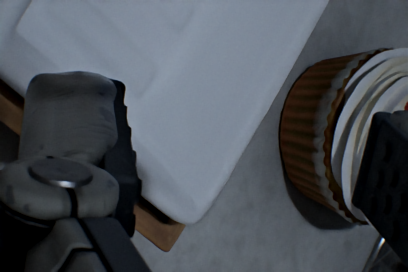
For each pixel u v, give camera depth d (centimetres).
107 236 8.2
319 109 32.3
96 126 10.6
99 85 12.0
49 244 8.3
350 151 31.2
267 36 27.0
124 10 26.0
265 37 27.0
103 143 10.2
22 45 22.1
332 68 33.4
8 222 8.8
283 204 34.7
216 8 27.9
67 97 11.6
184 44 27.4
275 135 34.0
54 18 24.3
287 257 35.2
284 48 26.8
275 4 27.5
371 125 13.6
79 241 8.0
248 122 25.9
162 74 27.0
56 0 24.2
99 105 11.4
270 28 27.2
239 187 33.1
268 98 26.3
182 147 25.9
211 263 32.6
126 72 25.9
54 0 24.2
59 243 8.2
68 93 11.7
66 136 10.3
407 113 13.4
